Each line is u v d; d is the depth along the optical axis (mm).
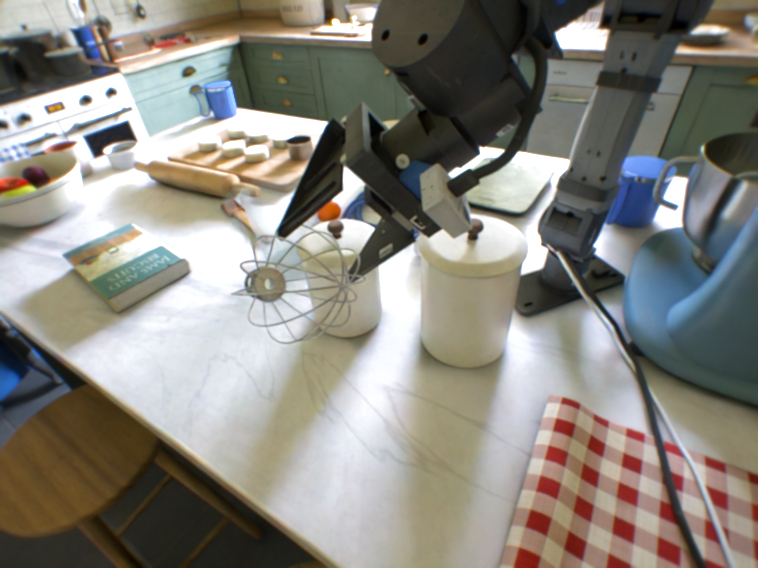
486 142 296
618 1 422
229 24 3153
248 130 1192
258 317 636
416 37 216
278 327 616
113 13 2611
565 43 1872
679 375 487
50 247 840
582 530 376
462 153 295
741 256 415
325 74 2605
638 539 370
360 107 318
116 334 630
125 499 1350
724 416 458
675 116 1786
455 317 478
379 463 446
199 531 1259
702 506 386
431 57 213
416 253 711
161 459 868
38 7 2304
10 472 761
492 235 470
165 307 670
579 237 524
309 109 2842
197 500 1331
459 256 445
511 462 437
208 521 1279
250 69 2905
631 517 384
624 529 377
